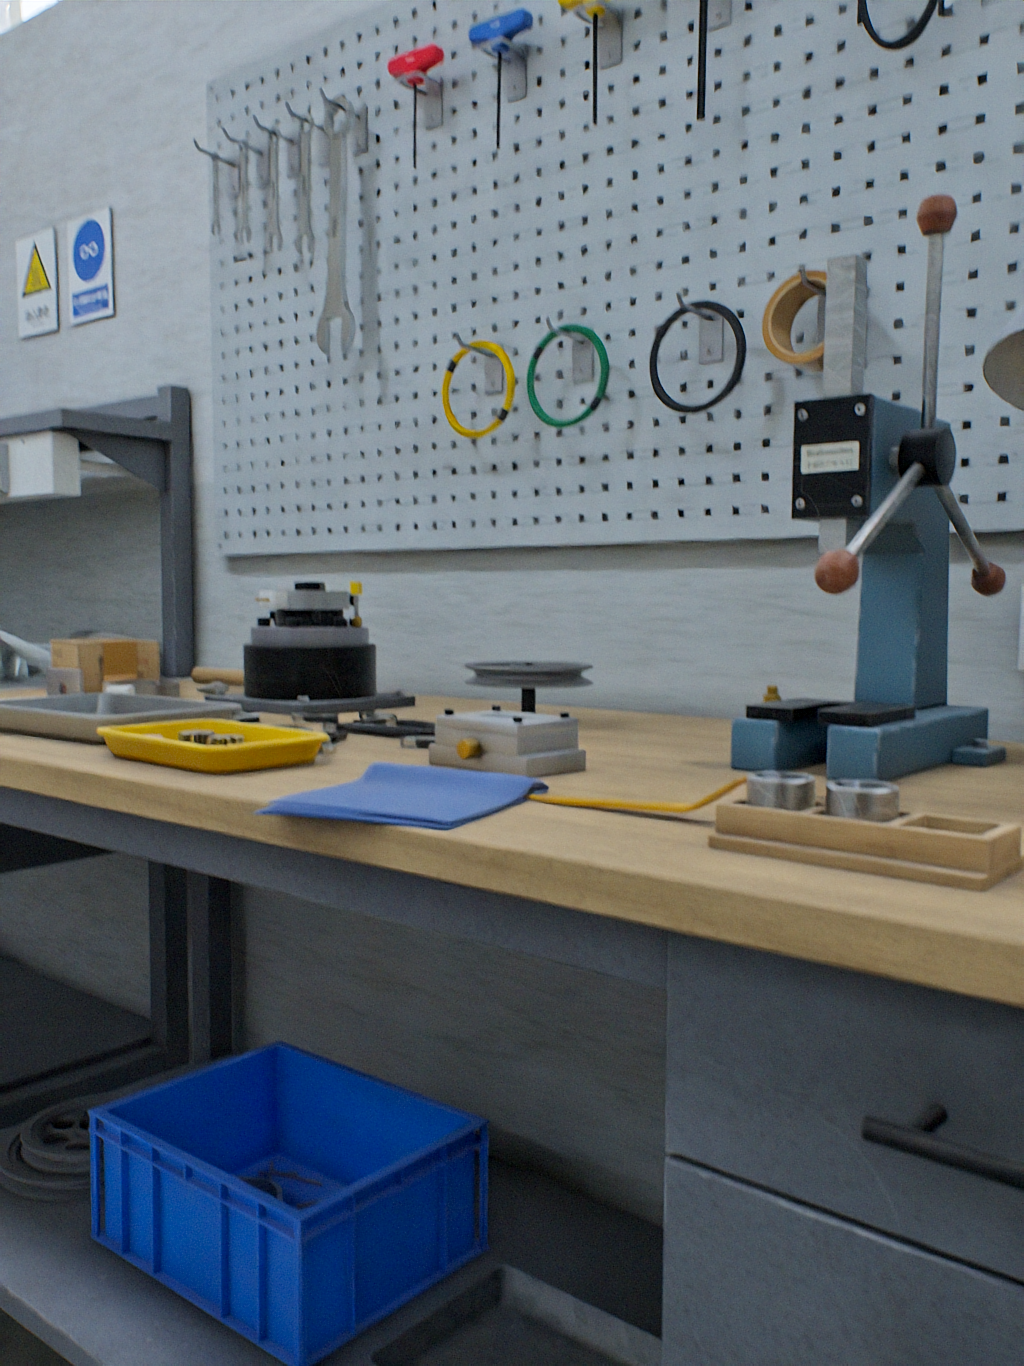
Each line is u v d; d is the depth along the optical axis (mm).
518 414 1593
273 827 828
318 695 1484
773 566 1390
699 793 882
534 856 676
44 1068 2002
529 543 1594
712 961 639
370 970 1885
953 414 1224
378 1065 1886
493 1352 1255
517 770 951
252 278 1970
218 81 1957
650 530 1469
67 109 2293
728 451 1393
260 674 1495
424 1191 1359
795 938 574
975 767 1031
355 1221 1275
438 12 1642
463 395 1654
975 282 1202
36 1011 2275
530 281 1566
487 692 1690
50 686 1517
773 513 1360
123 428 1974
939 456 950
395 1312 1325
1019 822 776
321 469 1854
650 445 1461
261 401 1938
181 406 2076
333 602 1522
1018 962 507
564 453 1547
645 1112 1556
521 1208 1550
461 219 1637
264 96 1886
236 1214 1284
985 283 1196
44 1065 2015
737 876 618
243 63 1951
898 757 952
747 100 1352
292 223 1862
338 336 1810
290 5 1869
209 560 2093
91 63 2231
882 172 1257
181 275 2094
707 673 1456
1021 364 916
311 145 1823
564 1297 1296
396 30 1694
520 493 1599
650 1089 1548
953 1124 560
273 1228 1226
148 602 2222
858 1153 592
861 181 1272
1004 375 914
